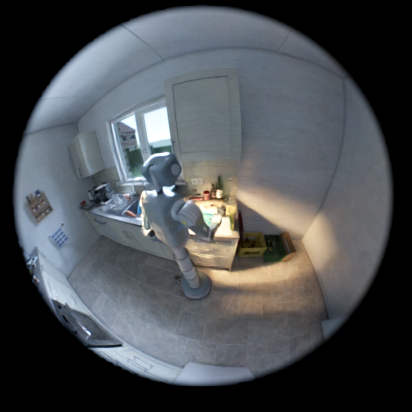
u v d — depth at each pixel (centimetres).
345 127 48.9
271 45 30.8
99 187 129.6
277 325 55.0
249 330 59.7
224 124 67.9
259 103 75.0
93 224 166.4
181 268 76.2
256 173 112.8
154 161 41.0
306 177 99.2
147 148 127.9
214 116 66.1
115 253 156.2
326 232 93.4
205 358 36.5
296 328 42.0
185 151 83.8
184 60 60.1
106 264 132.5
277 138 88.3
